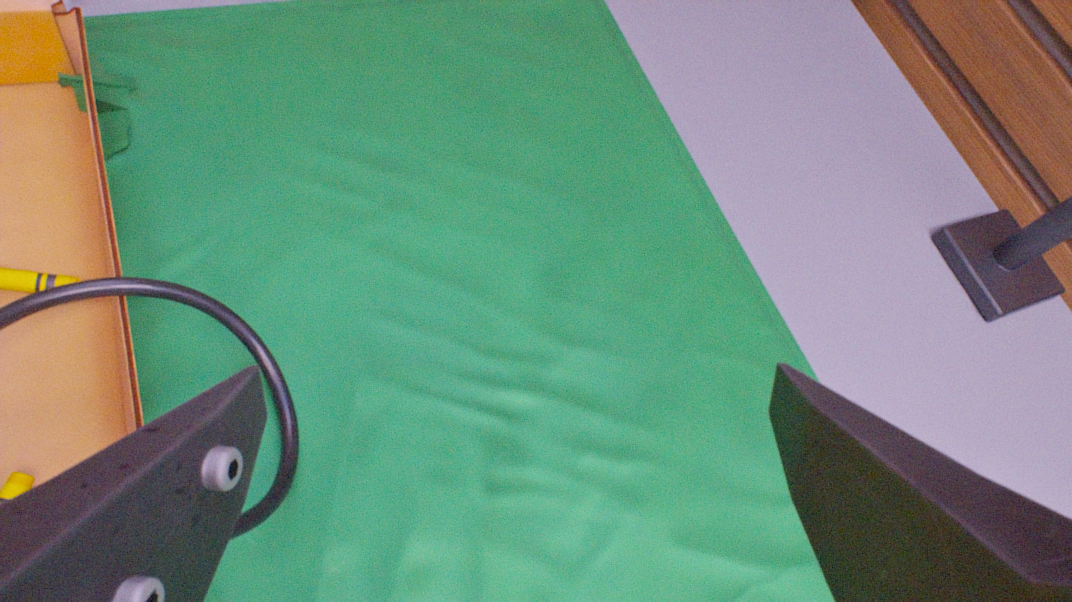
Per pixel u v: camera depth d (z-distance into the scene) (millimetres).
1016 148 968
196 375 304
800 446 115
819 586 331
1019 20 916
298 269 336
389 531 295
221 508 109
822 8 533
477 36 431
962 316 430
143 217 329
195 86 366
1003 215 462
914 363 405
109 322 301
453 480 311
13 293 297
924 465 93
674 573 317
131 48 367
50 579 76
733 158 441
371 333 331
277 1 405
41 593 75
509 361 342
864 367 395
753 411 364
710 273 396
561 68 437
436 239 362
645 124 434
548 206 389
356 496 298
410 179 374
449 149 389
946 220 464
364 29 412
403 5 427
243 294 324
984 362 418
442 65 414
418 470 309
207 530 106
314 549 285
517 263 368
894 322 415
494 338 346
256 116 368
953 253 441
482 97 411
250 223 341
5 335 289
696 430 351
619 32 464
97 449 279
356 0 420
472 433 322
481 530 305
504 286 360
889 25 1065
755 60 487
